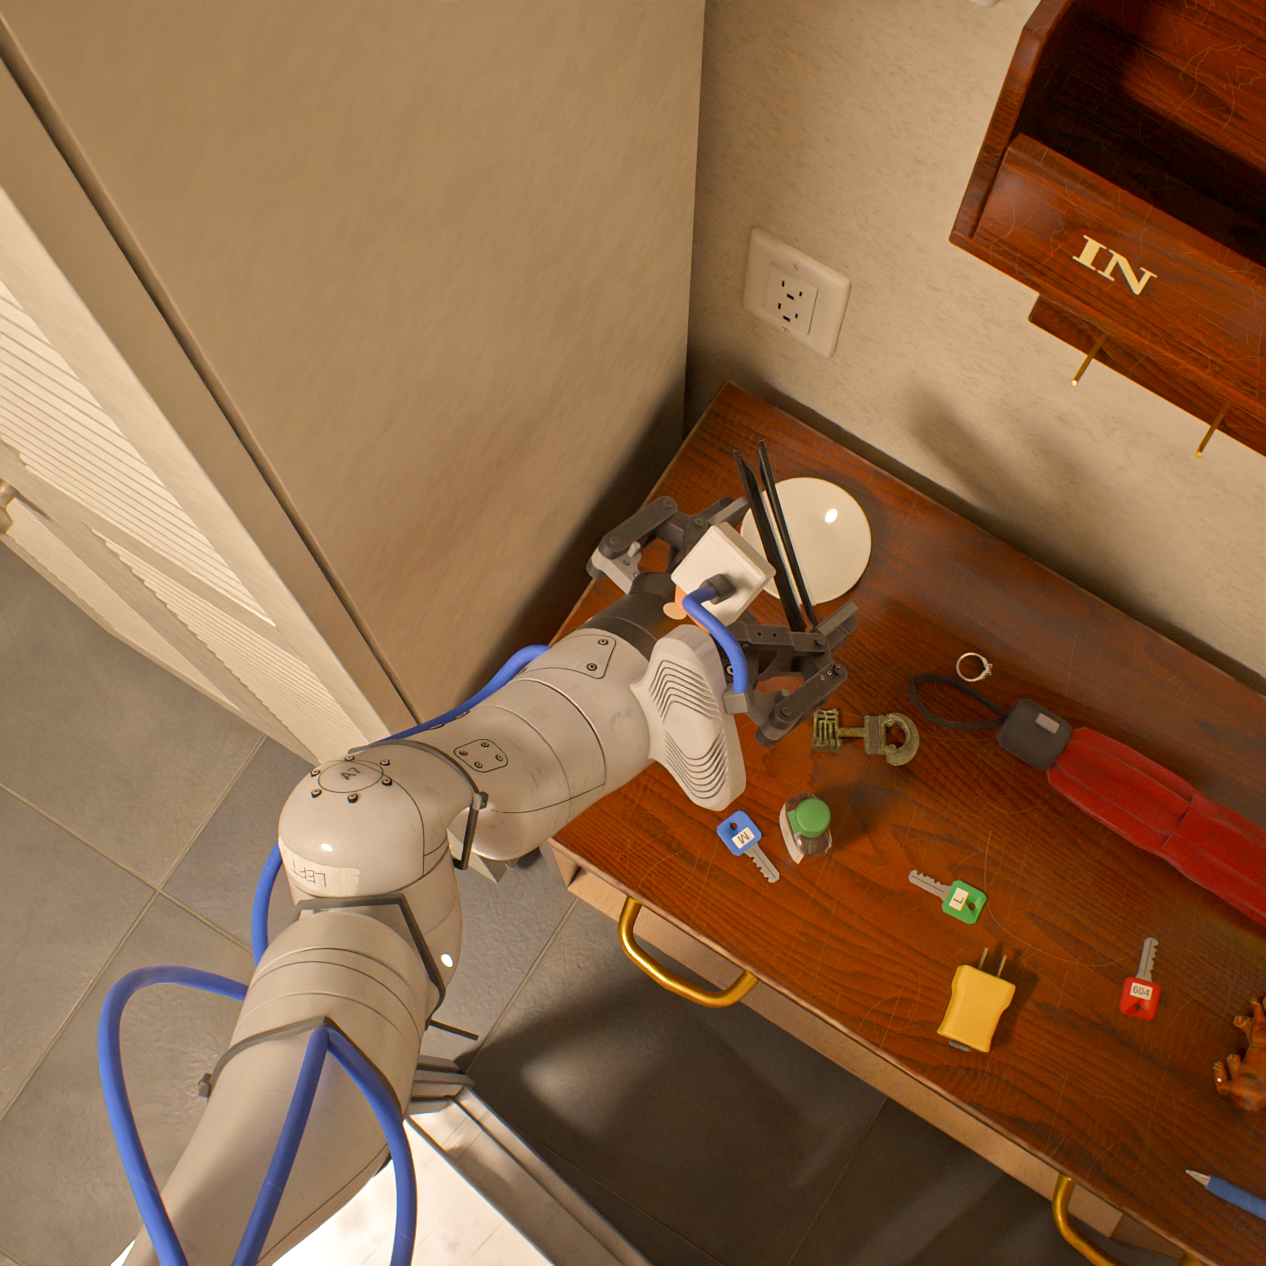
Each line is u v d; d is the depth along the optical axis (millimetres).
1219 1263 1165
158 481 778
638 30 824
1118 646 1260
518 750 822
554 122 792
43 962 2062
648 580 949
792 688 1254
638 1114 2020
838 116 954
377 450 821
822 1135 2014
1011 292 1012
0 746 2120
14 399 819
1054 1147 1182
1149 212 721
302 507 775
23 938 2068
